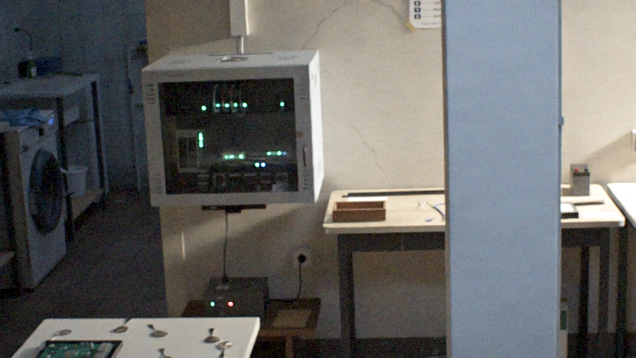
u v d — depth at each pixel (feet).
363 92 14.472
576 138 14.420
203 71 13.052
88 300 18.358
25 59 24.643
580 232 12.983
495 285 6.879
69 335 9.732
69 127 24.403
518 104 6.619
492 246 6.824
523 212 6.764
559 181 7.013
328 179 14.762
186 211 14.990
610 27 14.072
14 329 17.103
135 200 25.004
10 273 18.809
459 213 6.791
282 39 14.387
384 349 15.245
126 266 20.132
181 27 14.438
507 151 6.686
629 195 13.806
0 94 21.253
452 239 6.831
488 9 6.506
